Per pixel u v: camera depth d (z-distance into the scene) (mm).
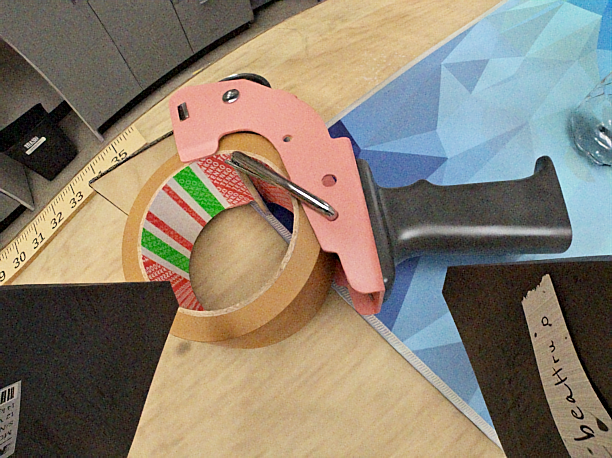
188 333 128
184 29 1405
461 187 147
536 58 245
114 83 1337
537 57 246
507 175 199
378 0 304
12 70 1331
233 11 1517
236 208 215
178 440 157
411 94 234
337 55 267
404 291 177
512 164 202
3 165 1361
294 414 160
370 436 151
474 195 144
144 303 83
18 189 1355
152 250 158
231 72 272
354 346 172
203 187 180
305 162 143
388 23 283
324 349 173
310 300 148
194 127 164
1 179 1262
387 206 148
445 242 141
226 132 159
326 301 184
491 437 137
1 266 215
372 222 139
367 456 146
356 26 284
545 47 251
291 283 129
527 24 268
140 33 1252
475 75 239
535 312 50
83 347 54
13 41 935
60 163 1452
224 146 162
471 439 142
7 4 882
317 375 168
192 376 173
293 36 285
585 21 262
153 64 1428
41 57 1012
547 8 277
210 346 180
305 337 177
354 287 119
